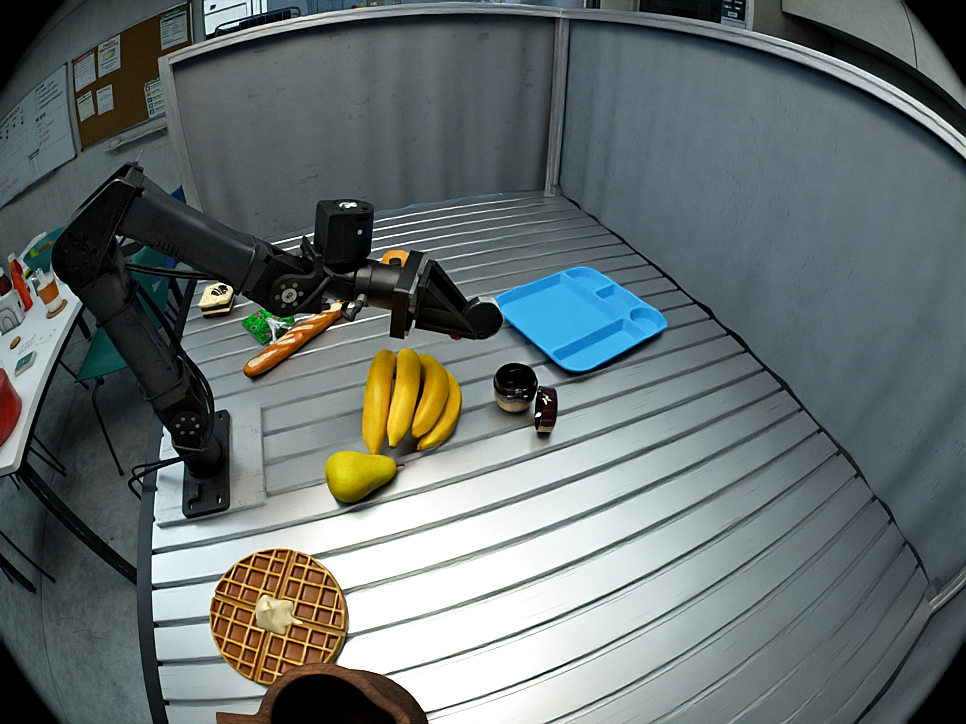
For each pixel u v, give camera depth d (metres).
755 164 0.659
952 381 0.364
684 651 0.405
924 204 0.356
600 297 0.895
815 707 0.306
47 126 1.716
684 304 0.903
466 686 0.391
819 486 0.554
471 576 0.488
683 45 0.686
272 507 0.544
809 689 0.330
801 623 0.403
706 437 0.637
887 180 0.410
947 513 0.367
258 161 0.998
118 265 0.351
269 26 0.746
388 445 0.629
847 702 0.290
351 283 0.514
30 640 0.675
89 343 1.995
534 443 0.635
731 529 0.531
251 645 0.392
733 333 1.222
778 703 0.329
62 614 0.869
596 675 0.396
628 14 0.739
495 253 1.035
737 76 0.605
